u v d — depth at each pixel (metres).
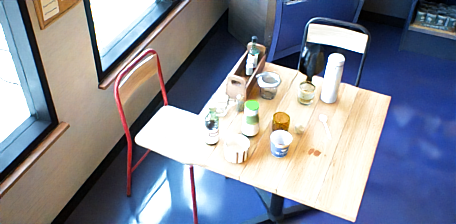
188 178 2.917
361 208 2.778
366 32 2.707
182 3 3.286
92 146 2.724
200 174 2.944
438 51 3.928
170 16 3.152
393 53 3.992
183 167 2.984
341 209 1.848
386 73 3.778
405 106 3.479
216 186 2.875
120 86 2.316
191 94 3.524
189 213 2.722
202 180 2.908
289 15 3.390
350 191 1.916
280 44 3.547
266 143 2.109
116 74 2.666
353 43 2.783
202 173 2.950
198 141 2.108
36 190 2.336
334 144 2.114
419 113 3.424
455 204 2.816
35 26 2.019
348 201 1.878
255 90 2.388
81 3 2.274
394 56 3.959
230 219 2.698
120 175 2.922
